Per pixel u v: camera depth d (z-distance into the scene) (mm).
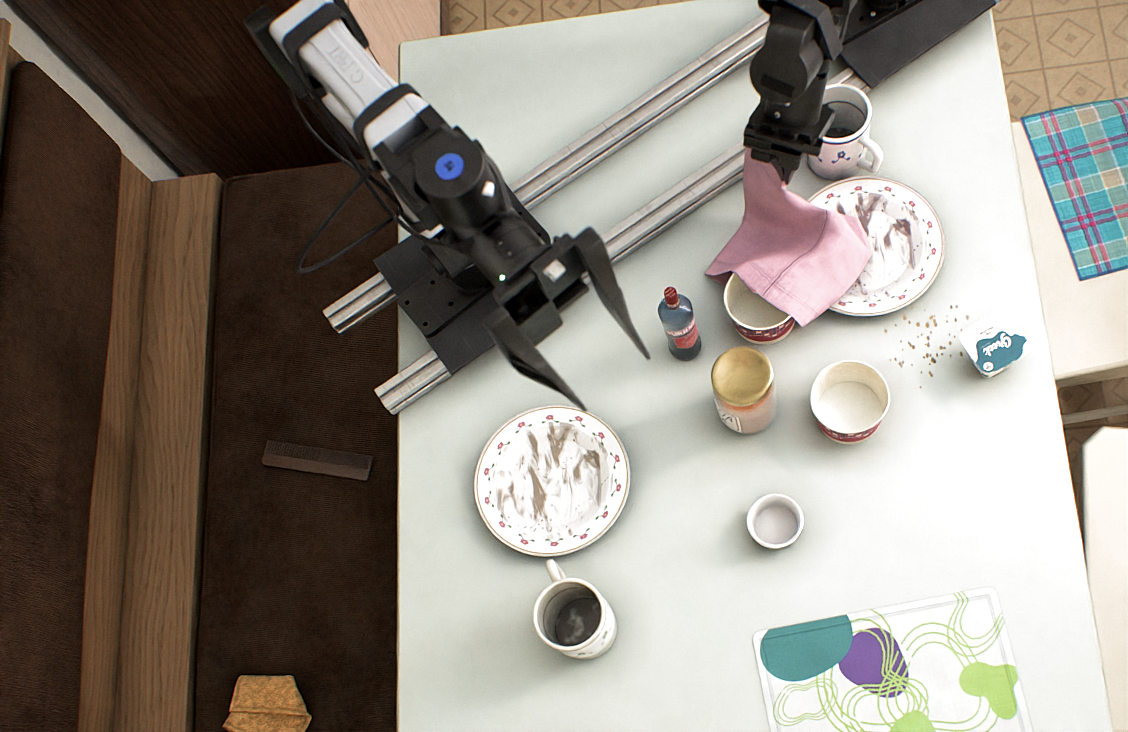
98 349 1720
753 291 1411
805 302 1397
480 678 1380
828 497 1385
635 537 1402
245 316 1895
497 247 1004
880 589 1347
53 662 1542
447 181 952
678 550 1391
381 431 1811
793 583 1362
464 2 2573
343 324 1509
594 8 2523
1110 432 1655
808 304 1398
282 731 1681
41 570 1536
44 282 1607
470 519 1436
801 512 1353
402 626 1410
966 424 1387
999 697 1295
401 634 1407
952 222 1461
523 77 1604
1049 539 1337
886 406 1345
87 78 1864
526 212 1492
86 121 1748
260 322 1886
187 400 1865
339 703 1699
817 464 1398
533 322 1023
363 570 1747
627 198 1531
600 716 1349
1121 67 2320
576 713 1353
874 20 1502
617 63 1591
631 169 1542
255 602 1756
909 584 1344
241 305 1903
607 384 1462
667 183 1529
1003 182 1467
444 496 1449
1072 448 2122
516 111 1591
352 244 1309
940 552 1349
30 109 1620
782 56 1086
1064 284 1725
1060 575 1324
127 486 1827
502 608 1400
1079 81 2323
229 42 1782
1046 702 1288
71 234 1678
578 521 1408
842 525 1373
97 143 1772
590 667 1366
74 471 1639
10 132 1603
